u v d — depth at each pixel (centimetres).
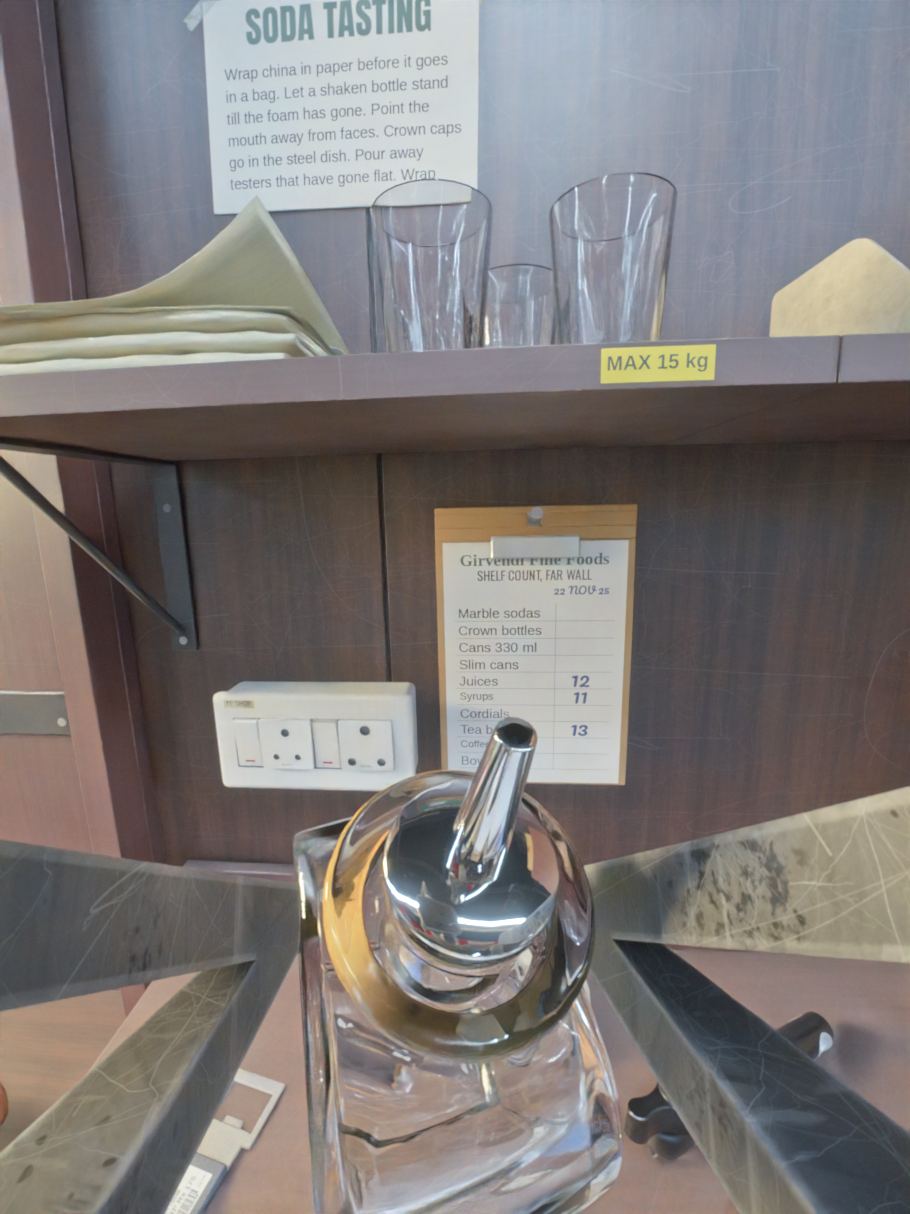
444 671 44.0
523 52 37.0
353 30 37.3
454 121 38.0
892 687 43.7
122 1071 5.1
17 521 44.8
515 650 43.2
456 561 42.1
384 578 45.9
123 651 46.7
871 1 34.6
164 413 23.3
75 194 41.2
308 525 45.0
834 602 42.7
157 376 22.0
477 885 6.0
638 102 37.0
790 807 46.4
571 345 20.5
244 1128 34.7
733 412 26.4
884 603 42.4
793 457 40.8
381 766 43.8
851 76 35.6
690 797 47.0
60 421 24.3
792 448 40.7
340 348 33.4
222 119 39.2
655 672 45.0
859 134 36.3
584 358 20.5
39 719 47.8
